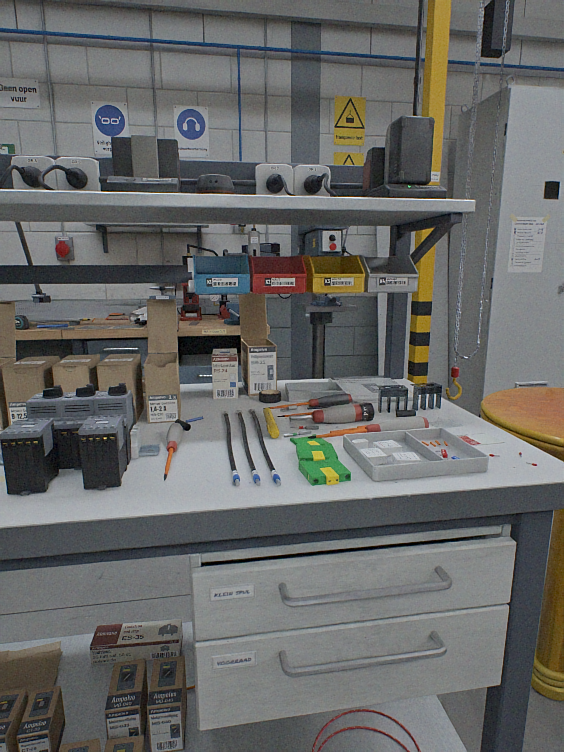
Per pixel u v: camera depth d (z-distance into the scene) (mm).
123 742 834
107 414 680
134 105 2749
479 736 1225
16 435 577
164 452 730
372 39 2879
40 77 2646
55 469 637
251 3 2685
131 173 888
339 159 2992
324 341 2984
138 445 711
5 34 2575
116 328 2318
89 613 1669
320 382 1093
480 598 684
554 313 2771
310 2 2732
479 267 2793
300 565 625
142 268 1058
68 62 2652
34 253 2828
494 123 2602
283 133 2910
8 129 2673
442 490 603
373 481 628
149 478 639
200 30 2723
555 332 2798
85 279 1044
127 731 912
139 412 907
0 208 820
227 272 1064
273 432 784
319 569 631
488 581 680
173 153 893
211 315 2986
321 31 2825
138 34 2678
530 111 2500
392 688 693
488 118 2654
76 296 2916
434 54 2205
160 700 916
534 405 1518
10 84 2627
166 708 910
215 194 813
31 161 970
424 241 1012
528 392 1680
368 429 783
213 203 814
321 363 2987
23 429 590
